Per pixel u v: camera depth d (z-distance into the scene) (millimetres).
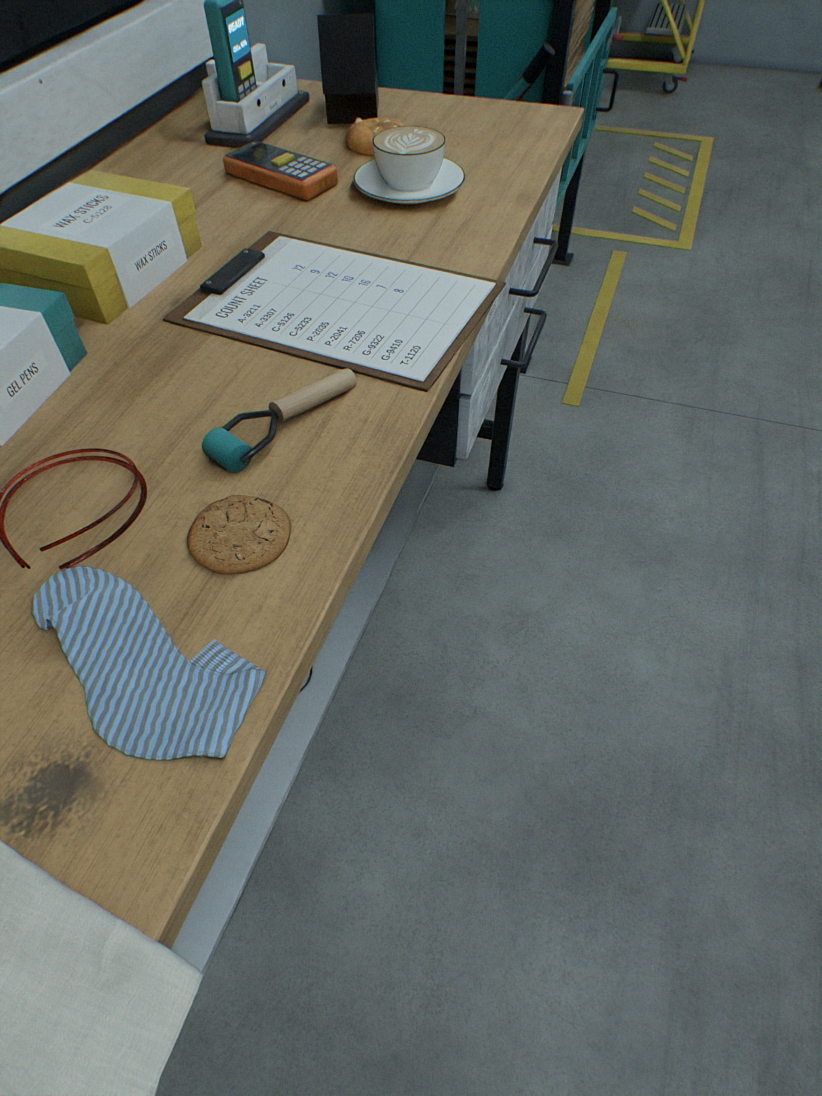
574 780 1373
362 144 1066
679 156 3128
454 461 1065
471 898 1244
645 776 1375
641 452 1946
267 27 1445
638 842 1298
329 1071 1094
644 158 3125
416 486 1566
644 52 3916
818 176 2980
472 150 1081
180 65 1127
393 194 970
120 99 1027
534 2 1497
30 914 404
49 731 491
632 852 1287
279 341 768
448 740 1430
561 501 1837
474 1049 1108
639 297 2430
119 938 397
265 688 509
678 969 1170
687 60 3456
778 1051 1098
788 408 2049
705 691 1487
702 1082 1076
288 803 1357
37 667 524
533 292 1012
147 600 560
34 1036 376
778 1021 1122
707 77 3733
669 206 2836
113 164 1076
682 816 1326
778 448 1945
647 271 2534
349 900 1247
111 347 776
